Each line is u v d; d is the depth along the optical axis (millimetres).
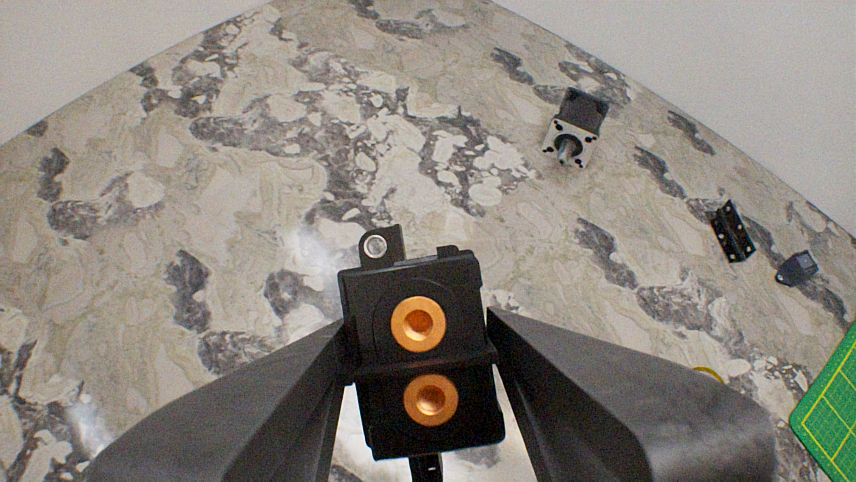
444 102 611
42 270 420
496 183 538
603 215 525
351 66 639
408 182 527
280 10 714
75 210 466
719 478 51
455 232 494
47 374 362
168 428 62
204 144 535
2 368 357
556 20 720
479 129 587
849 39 433
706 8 544
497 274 469
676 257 501
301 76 619
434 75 642
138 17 571
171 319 409
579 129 522
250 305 426
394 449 104
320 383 96
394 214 500
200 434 61
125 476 51
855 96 461
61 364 370
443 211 508
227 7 675
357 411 381
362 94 607
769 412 400
